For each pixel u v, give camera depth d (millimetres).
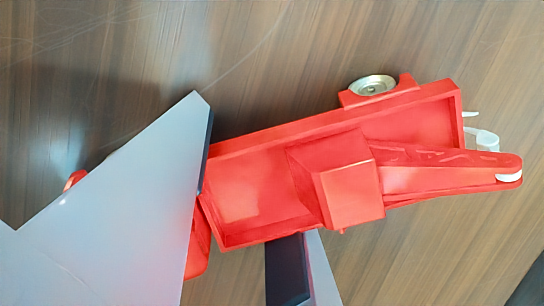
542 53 122
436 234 148
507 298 164
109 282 58
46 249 53
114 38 114
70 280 50
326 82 122
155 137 87
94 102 121
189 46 116
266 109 125
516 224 148
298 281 107
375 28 116
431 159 102
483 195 142
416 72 122
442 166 100
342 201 106
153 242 69
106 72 118
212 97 122
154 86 120
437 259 153
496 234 150
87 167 130
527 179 140
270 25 114
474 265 156
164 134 91
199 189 91
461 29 117
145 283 63
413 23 116
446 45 119
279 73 120
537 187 142
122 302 57
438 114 111
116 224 65
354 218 108
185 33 114
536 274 159
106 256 60
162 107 123
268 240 121
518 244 152
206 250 115
